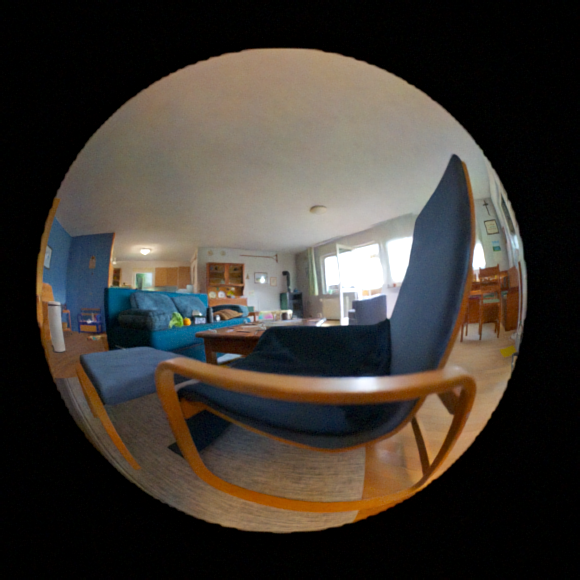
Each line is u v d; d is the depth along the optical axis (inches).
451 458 6.65
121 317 53.23
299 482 15.84
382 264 174.59
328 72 26.28
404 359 14.89
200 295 124.77
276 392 10.82
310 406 16.58
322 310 261.00
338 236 222.76
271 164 92.44
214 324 84.10
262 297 275.52
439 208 14.94
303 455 22.70
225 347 51.44
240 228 188.91
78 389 22.43
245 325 72.51
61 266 81.89
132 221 127.23
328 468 18.38
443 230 13.57
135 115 28.32
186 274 279.34
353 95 37.72
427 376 8.77
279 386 11.04
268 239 230.76
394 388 8.63
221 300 226.40
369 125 54.84
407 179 92.90
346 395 9.42
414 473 9.97
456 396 8.29
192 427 19.32
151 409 32.36
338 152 79.99
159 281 263.11
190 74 18.73
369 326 31.32
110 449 10.17
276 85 36.40
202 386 17.05
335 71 24.77
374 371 20.30
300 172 101.24
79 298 107.98
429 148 55.11
